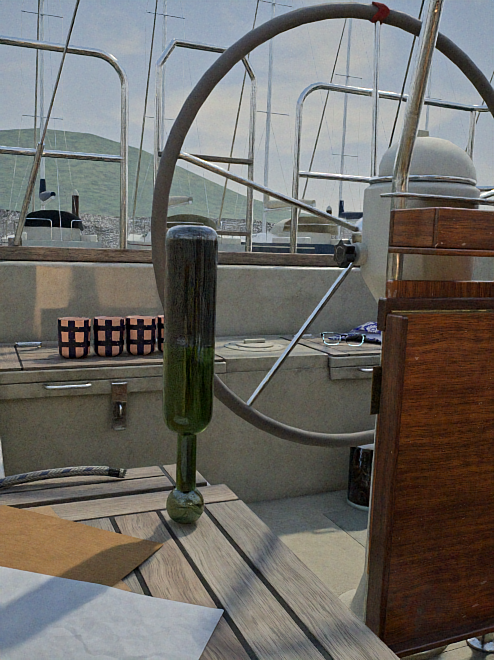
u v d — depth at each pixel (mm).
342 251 1095
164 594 553
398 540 965
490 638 1159
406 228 910
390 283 949
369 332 2145
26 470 1530
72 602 529
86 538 647
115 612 521
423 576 996
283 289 2154
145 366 1592
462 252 869
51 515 700
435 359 943
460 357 961
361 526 1654
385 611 950
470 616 1050
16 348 1734
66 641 481
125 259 2016
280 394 1773
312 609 538
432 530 990
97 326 1629
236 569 601
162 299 1129
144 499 756
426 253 871
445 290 985
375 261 1083
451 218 853
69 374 1519
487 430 1005
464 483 1002
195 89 1097
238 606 539
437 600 1016
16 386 1476
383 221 1062
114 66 1898
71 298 1884
